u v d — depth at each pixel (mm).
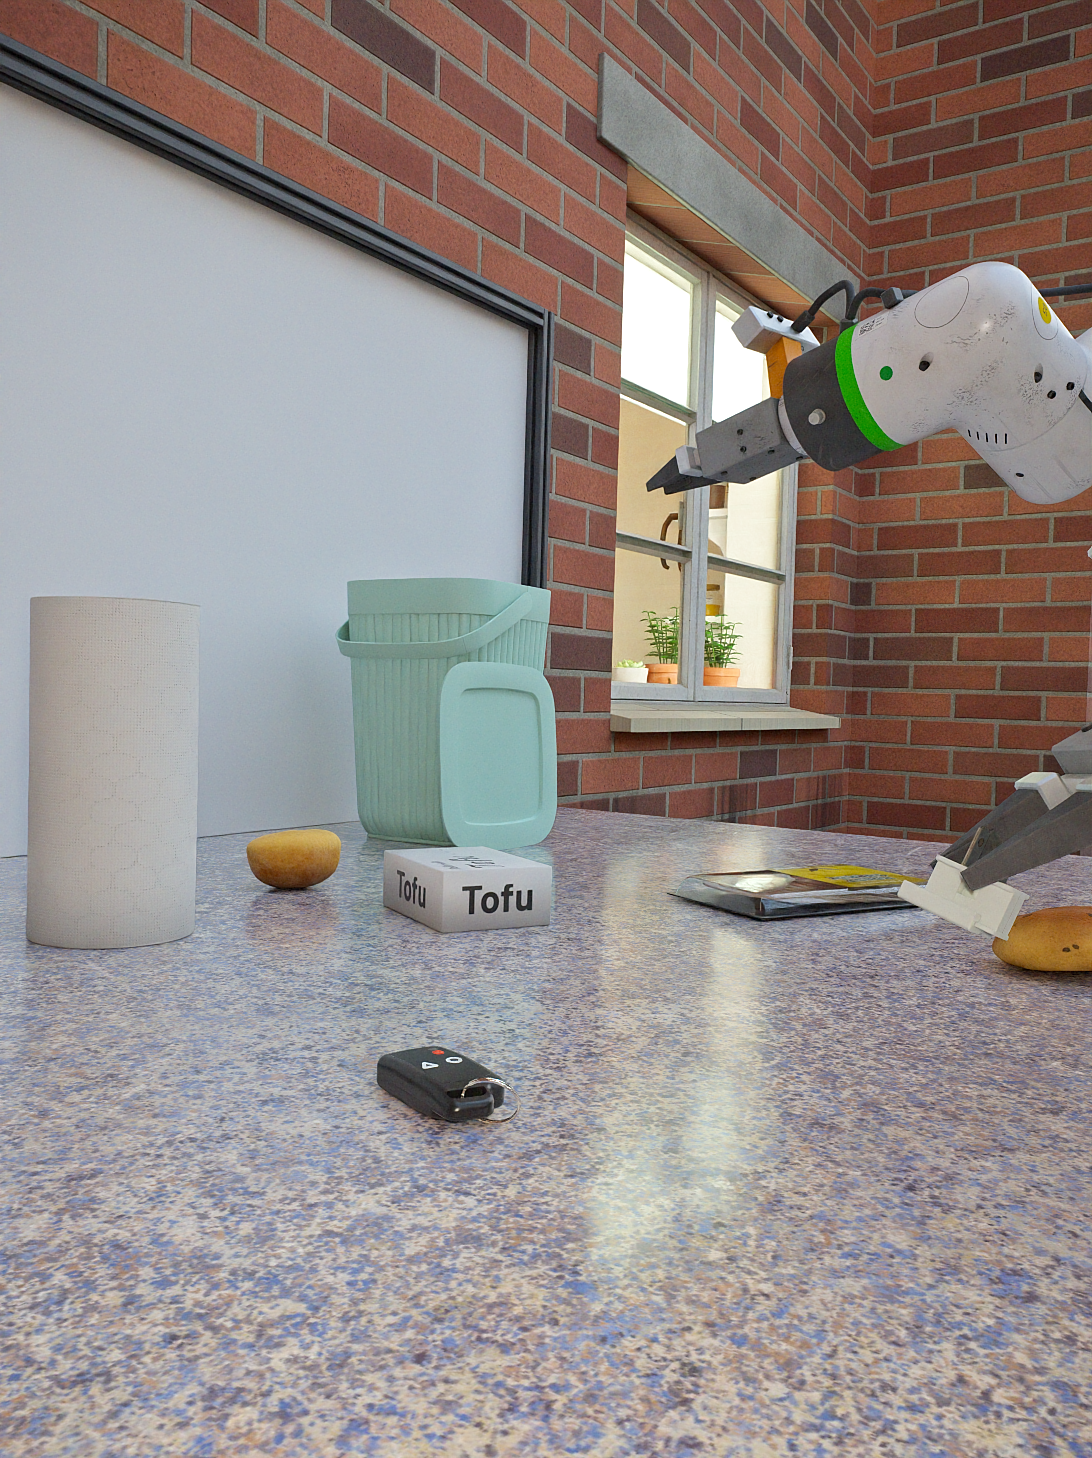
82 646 767
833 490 3111
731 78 2522
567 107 2019
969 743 3112
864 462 3263
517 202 1913
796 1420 289
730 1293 350
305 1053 567
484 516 1767
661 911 972
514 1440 278
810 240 2882
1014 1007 694
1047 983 757
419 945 815
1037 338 852
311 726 1492
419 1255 368
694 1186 426
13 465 1149
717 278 2734
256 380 1394
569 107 2024
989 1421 291
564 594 2076
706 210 2428
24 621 1165
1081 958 744
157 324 1278
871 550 3255
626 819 1691
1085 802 462
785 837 1525
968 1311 344
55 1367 302
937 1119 502
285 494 1439
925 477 3170
